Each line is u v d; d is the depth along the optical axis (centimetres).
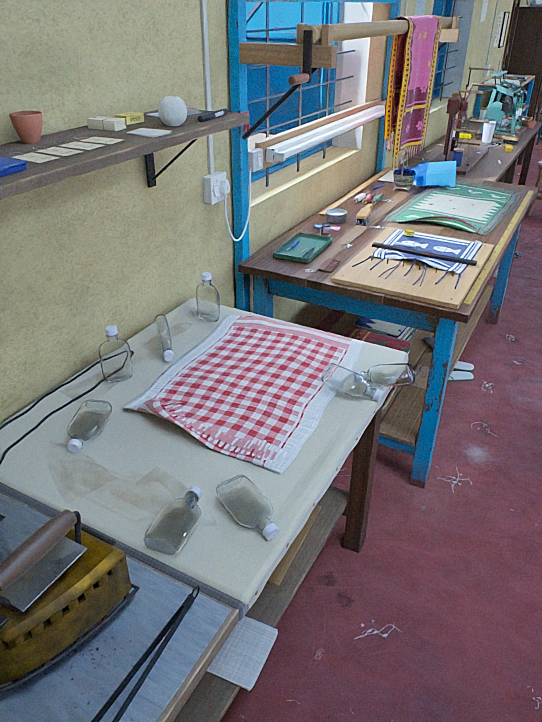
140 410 139.6
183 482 121.5
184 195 185.5
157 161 169.8
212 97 185.3
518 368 304.9
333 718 155.4
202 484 121.0
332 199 295.8
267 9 214.2
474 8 454.1
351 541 201.0
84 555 91.1
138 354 165.3
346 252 227.4
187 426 134.3
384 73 315.5
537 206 547.7
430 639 174.9
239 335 174.7
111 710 83.2
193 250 197.9
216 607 97.6
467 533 210.0
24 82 124.9
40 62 127.1
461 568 197.0
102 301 164.4
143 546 107.2
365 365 160.8
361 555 201.6
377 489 228.9
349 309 209.1
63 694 85.1
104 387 151.1
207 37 173.6
